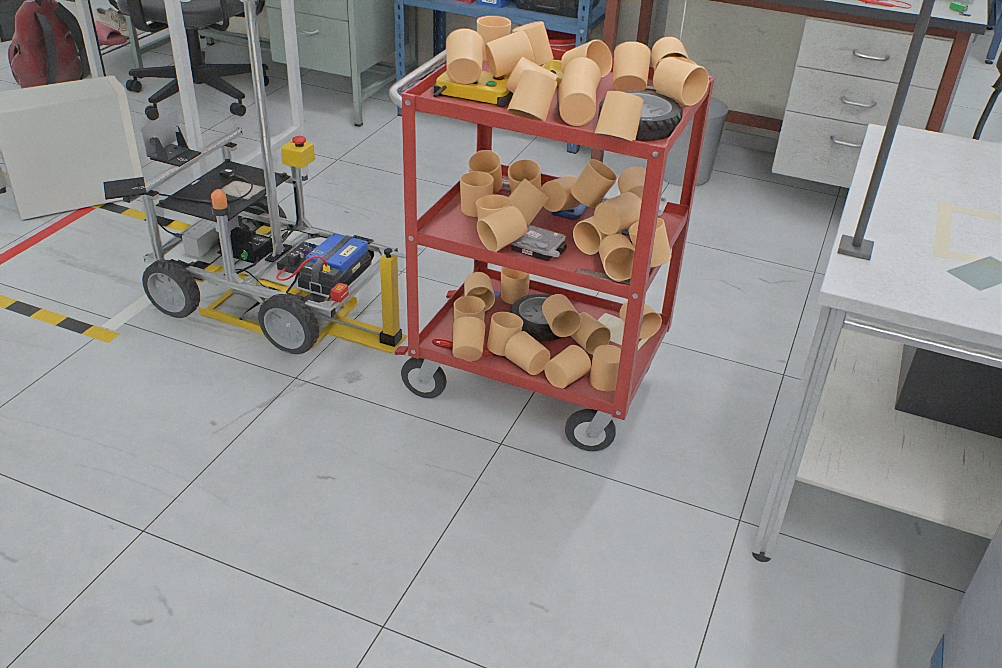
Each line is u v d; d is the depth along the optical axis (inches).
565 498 86.90
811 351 68.73
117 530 81.67
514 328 90.93
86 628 73.50
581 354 88.94
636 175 84.46
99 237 121.26
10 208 126.43
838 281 66.57
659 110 76.86
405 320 108.95
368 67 151.97
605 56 81.75
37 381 97.48
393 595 77.22
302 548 80.86
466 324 90.95
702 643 74.63
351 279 101.62
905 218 74.68
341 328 106.57
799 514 86.43
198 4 145.39
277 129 150.37
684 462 91.45
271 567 79.07
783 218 132.79
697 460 91.75
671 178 139.47
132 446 90.21
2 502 83.77
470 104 78.84
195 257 104.95
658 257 80.66
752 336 109.10
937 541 84.41
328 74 170.54
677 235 87.63
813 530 84.89
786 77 143.64
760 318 112.18
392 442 92.11
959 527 73.66
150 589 76.75
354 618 75.24
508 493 87.13
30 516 82.57
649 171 72.05
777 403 99.34
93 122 121.67
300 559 79.88
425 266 118.68
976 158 84.53
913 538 84.58
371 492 86.54
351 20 142.53
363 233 124.75
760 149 151.05
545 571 79.87
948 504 75.35
